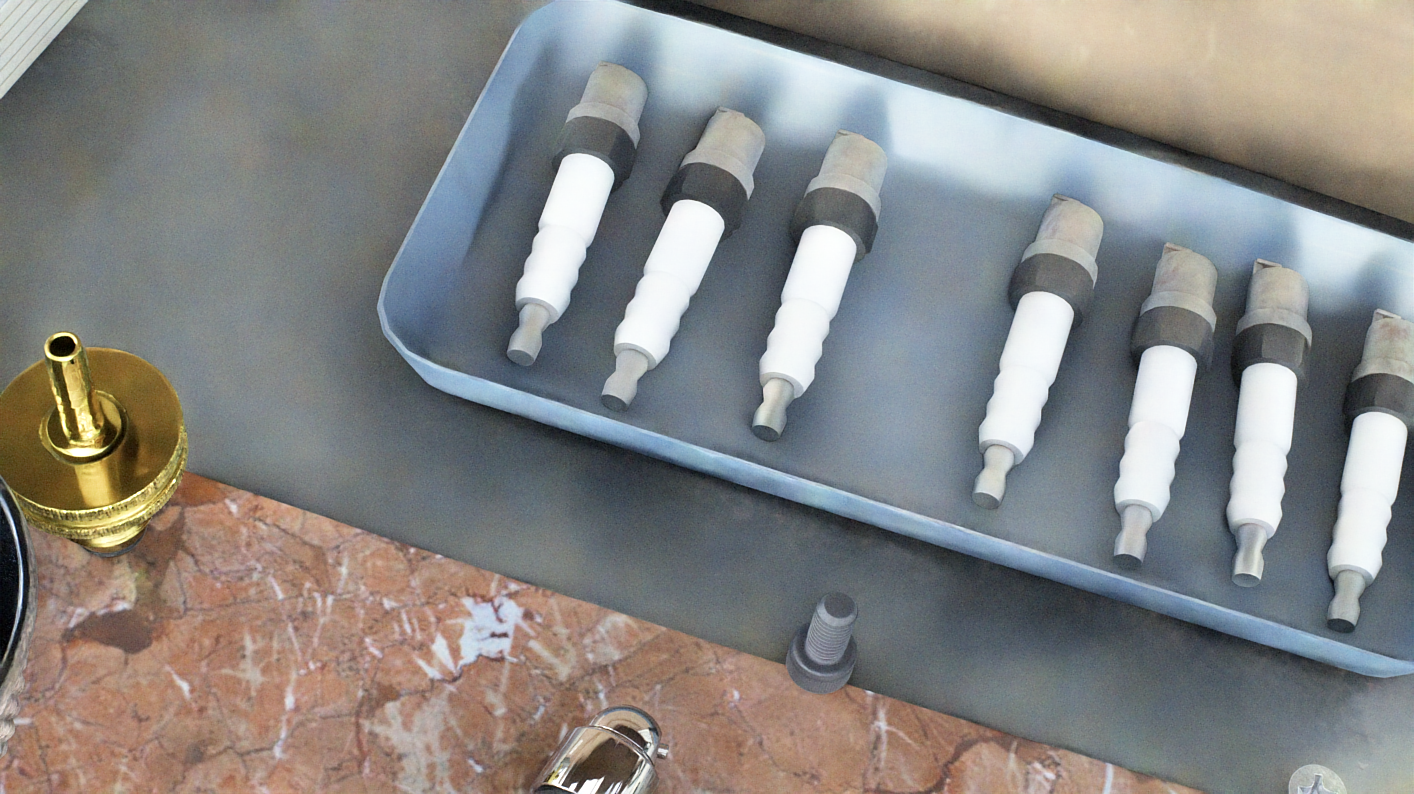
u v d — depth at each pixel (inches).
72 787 13.56
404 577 14.88
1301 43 17.05
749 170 16.86
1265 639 15.03
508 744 14.17
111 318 16.06
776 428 15.61
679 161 17.54
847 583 15.34
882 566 15.47
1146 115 18.31
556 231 16.25
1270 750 14.84
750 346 16.42
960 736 14.59
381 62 18.07
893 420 16.13
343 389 15.90
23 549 12.02
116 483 13.40
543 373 16.03
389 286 15.63
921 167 17.74
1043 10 17.69
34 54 17.59
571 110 17.00
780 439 15.90
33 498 13.25
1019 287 16.44
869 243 16.65
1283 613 15.43
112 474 13.44
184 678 14.17
